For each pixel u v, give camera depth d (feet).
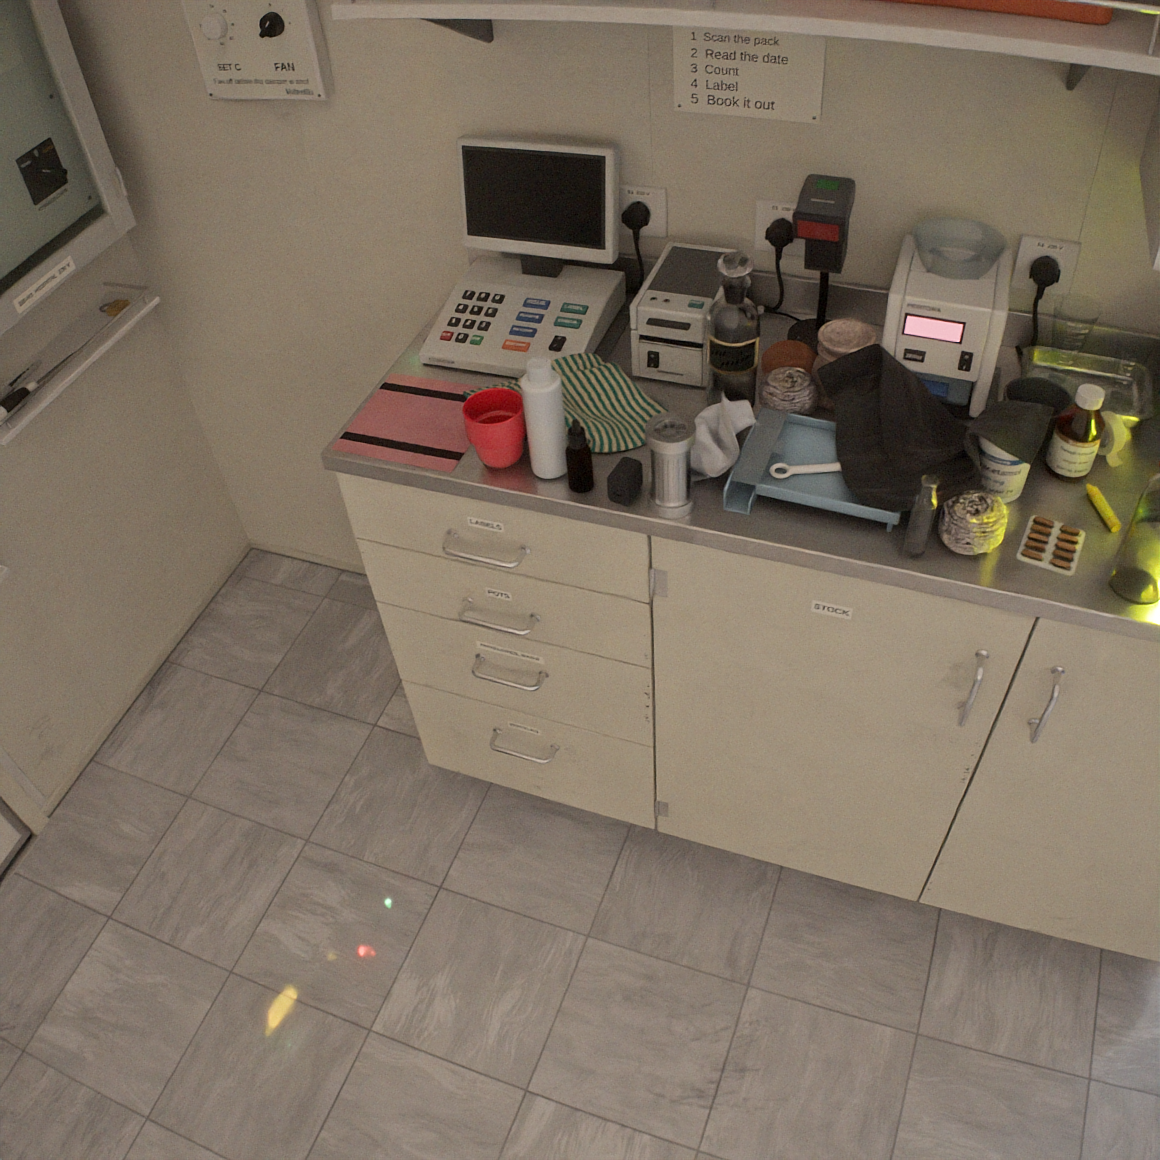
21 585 6.317
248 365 7.007
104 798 6.999
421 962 6.006
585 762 5.793
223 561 8.349
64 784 7.013
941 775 4.682
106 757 7.248
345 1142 5.293
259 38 4.944
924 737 4.529
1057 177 4.138
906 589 3.924
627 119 4.716
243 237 6.153
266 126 5.479
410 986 5.905
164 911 6.357
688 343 4.567
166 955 6.142
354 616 8.003
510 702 5.619
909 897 5.590
